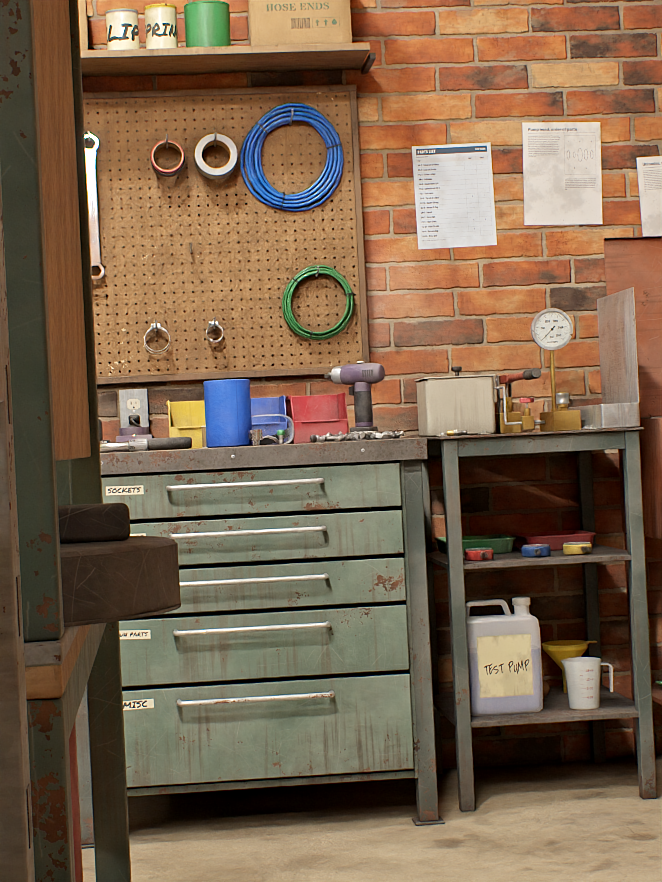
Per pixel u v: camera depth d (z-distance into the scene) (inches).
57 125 55.71
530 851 153.70
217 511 163.77
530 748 194.07
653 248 192.27
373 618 165.03
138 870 153.67
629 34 195.23
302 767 164.41
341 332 191.30
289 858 155.39
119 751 82.95
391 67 192.87
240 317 190.33
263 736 164.10
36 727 39.37
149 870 153.48
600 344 186.60
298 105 190.20
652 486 177.88
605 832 159.54
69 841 39.52
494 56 193.89
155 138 189.57
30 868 33.72
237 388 168.47
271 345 191.65
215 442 168.58
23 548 39.94
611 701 180.18
